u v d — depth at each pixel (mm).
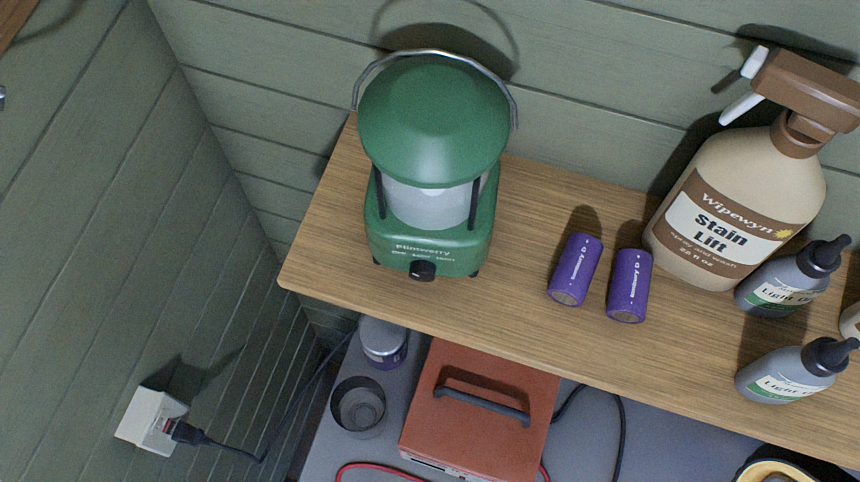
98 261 716
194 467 1149
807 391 552
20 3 504
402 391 1059
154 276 839
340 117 739
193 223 898
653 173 653
